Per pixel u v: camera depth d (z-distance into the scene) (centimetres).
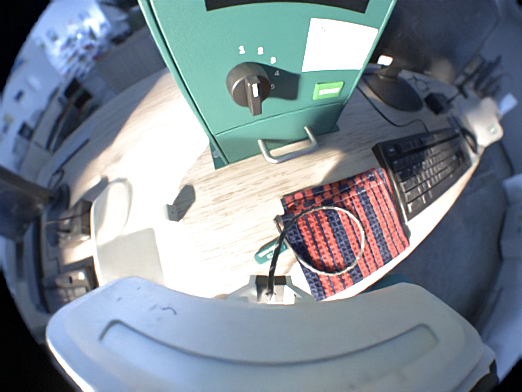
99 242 15.6
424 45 15.1
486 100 68.2
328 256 18.3
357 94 30.7
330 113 20.1
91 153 21.5
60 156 19.9
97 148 22.1
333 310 6.0
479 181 146.4
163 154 22.6
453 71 20.8
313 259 18.0
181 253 17.7
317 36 8.7
